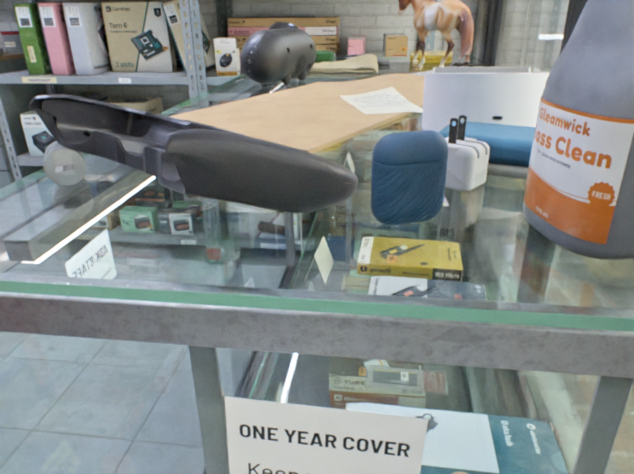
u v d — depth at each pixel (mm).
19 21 2051
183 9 1915
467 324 234
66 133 388
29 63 2118
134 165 346
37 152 2300
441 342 240
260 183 289
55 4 2019
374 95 711
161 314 255
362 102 680
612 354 230
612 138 242
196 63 1993
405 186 297
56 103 382
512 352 237
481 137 400
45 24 2043
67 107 388
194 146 262
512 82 446
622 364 232
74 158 388
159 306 253
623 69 236
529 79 447
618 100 237
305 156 305
